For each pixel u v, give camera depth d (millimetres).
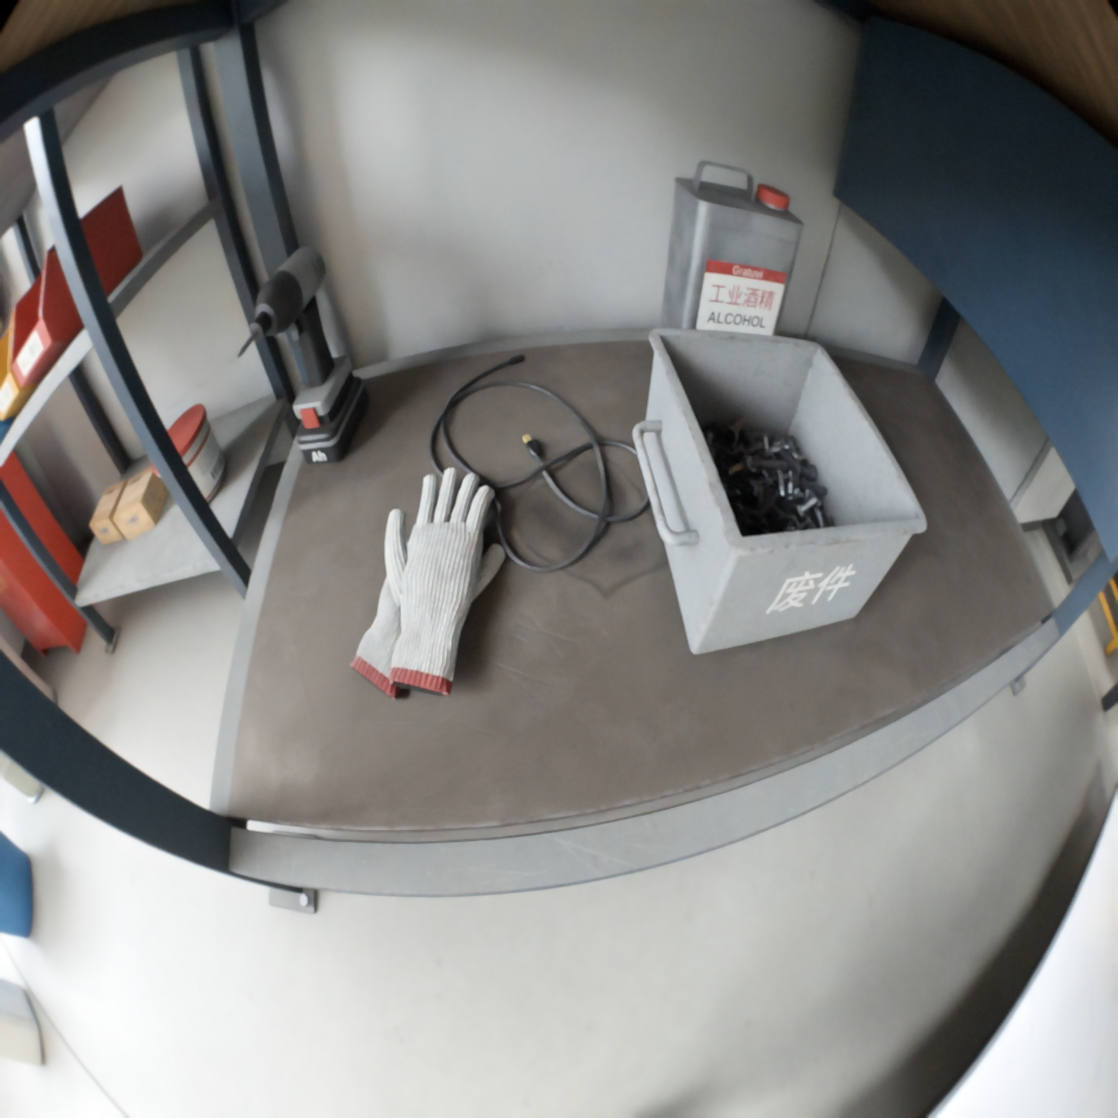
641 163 542
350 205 512
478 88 433
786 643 411
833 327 763
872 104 307
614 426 568
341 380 528
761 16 343
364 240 560
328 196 489
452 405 592
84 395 452
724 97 454
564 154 525
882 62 252
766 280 437
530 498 506
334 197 493
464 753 364
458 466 534
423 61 385
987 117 140
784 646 410
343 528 489
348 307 634
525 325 733
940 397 699
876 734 361
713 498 290
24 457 428
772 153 514
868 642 407
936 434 619
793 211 587
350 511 503
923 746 347
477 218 580
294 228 475
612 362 645
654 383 422
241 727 362
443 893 311
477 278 654
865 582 345
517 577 453
